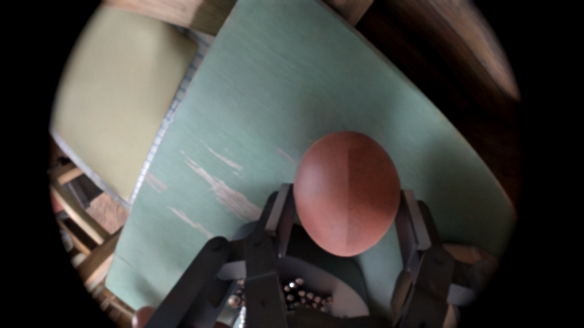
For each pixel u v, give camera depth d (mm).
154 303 255
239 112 144
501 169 320
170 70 497
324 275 140
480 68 299
